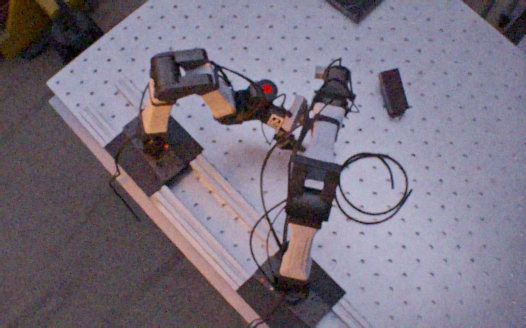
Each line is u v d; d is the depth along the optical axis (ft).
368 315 5.098
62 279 7.586
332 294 5.016
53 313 7.441
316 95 3.950
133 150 5.476
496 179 5.477
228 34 6.032
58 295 7.518
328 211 3.975
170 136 5.514
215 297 7.487
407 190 5.439
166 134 5.006
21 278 7.595
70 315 7.432
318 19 6.072
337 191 5.471
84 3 8.968
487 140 5.607
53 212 7.886
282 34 6.020
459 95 5.767
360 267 5.238
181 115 5.748
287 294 4.761
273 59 5.928
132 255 7.680
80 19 8.051
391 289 5.206
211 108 4.829
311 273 4.674
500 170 5.506
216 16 6.105
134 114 5.761
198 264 5.283
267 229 5.232
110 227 7.807
